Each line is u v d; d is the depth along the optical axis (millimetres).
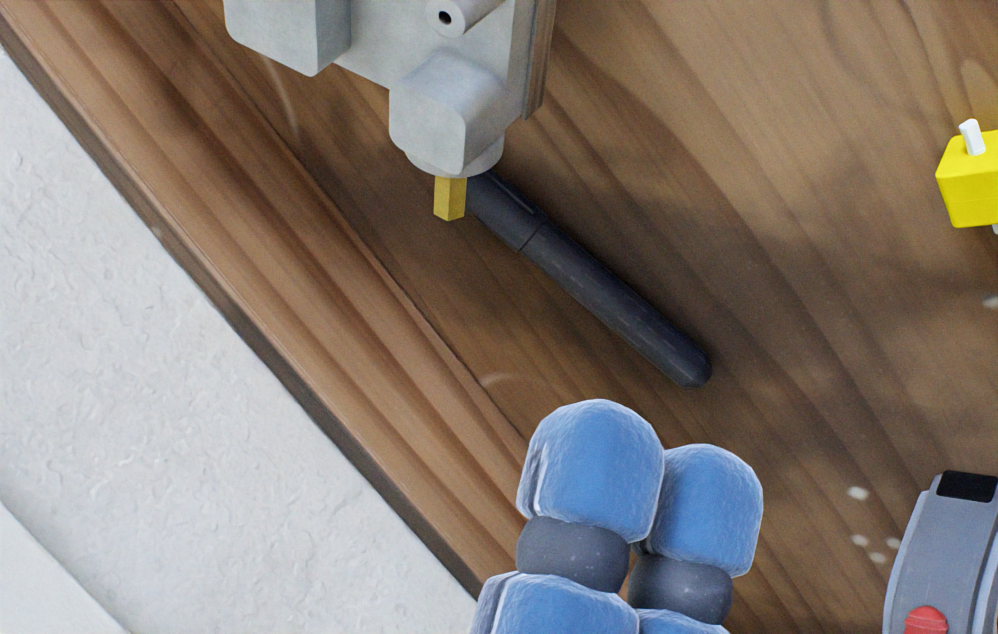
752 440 468
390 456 499
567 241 436
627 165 404
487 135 326
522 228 431
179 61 465
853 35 324
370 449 493
